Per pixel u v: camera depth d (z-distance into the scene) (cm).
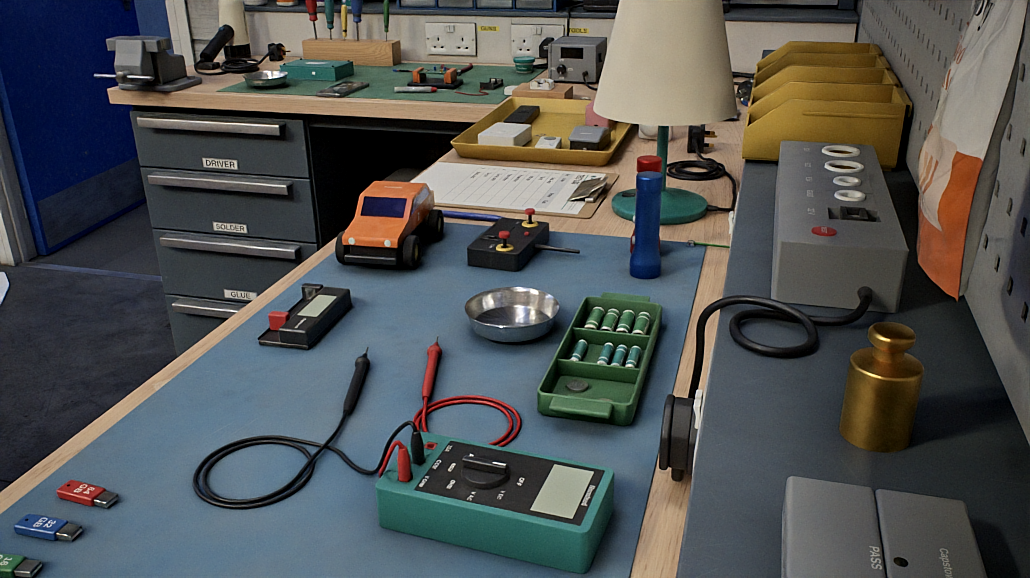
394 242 106.4
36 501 68.1
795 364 57.9
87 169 384.0
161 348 287.4
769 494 45.4
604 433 75.6
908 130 97.0
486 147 154.0
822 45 134.3
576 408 75.0
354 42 243.9
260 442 74.7
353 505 67.1
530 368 86.2
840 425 50.5
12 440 239.2
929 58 88.6
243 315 98.7
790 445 49.4
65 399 258.6
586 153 149.5
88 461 72.9
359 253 108.5
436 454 66.8
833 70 114.5
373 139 253.0
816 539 38.6
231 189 223.3
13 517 66.4
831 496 41.3
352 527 64.8
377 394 82.1
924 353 59.0
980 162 39.6
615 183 142.0
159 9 475.7
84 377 270.5
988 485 45.8
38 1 349.0
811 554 37.7
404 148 275.6
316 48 247.7
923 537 38.6
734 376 56.5
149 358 281.2
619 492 68.1
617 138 166.8
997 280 56.2
